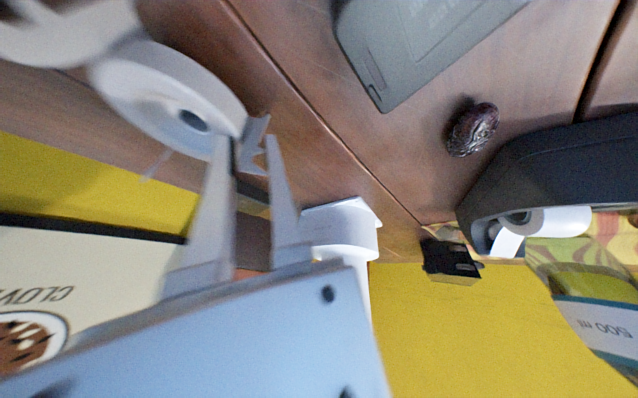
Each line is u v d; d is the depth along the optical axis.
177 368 0.058
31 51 0.083
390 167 0.200
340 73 0.124
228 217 0.099
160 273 0.609
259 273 0.745
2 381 0.057
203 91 0.107
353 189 0.246
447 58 0.097
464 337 0.914
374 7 0.084
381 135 0.164
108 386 0.056
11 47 0.081
